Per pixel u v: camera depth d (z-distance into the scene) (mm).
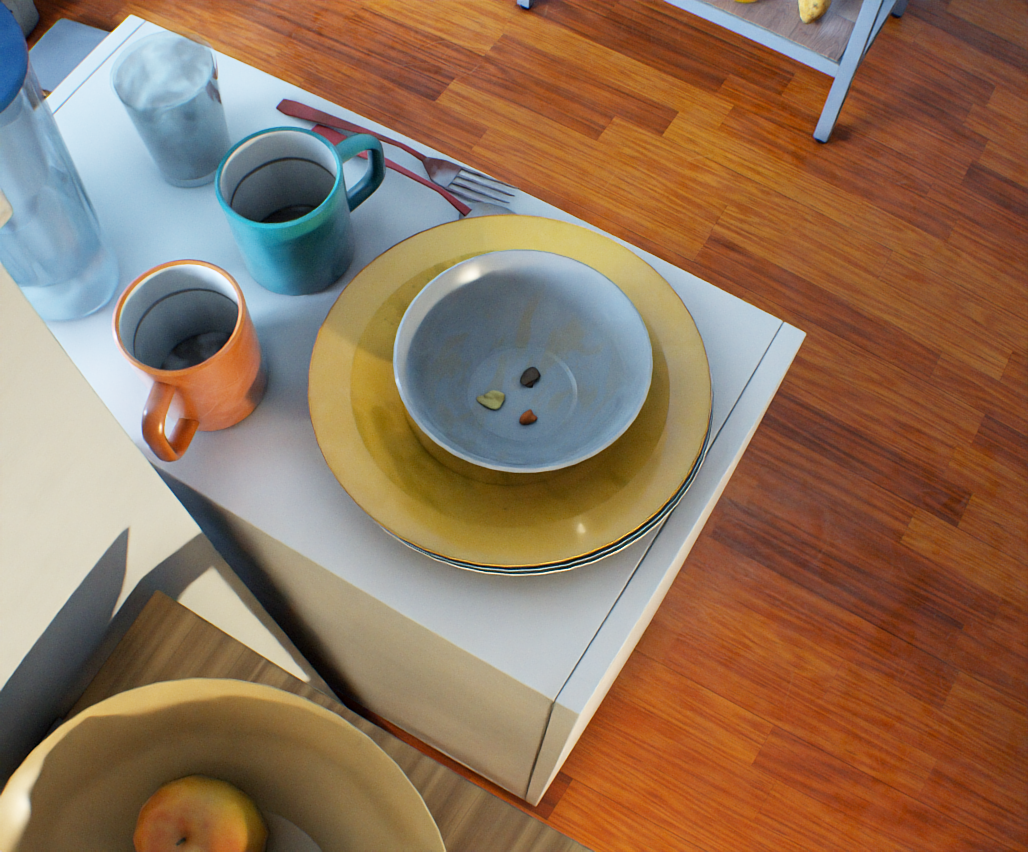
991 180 1886
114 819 596
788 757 1506
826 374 1732
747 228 1833
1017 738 1514
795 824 1469
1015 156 1909
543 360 743
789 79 1960
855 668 1555
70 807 584
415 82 1941
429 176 830
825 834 1464
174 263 693
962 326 1770
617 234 1823
